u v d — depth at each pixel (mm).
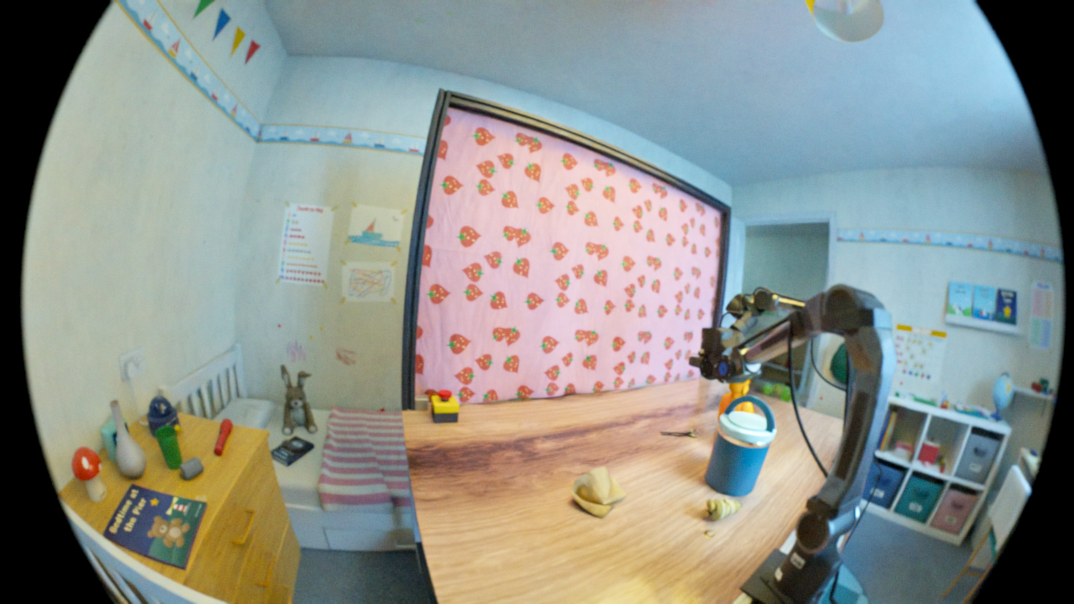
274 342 1277
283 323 1297
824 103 1034
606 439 791
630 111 1805
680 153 2278
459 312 895
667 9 868
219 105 658
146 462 251
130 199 307
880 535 686
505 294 973
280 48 940
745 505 473
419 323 853
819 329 294
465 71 1517
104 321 232
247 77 776
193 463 354
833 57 701
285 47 974
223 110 701
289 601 421
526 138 943
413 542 964
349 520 848
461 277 888
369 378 1534
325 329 1408
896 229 1218
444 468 573
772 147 1729
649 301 1279
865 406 211
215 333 955
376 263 1499
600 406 1033
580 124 1917
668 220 1279
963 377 628
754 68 1047
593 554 381
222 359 965
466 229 880
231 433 583
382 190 1466
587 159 1059
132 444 207
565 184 1020
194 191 672
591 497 504
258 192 1150
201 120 576
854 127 1067
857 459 202
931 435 790
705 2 761
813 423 849
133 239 357
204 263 836
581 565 357
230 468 455
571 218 1048
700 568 330
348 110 1309
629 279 1196
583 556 376
